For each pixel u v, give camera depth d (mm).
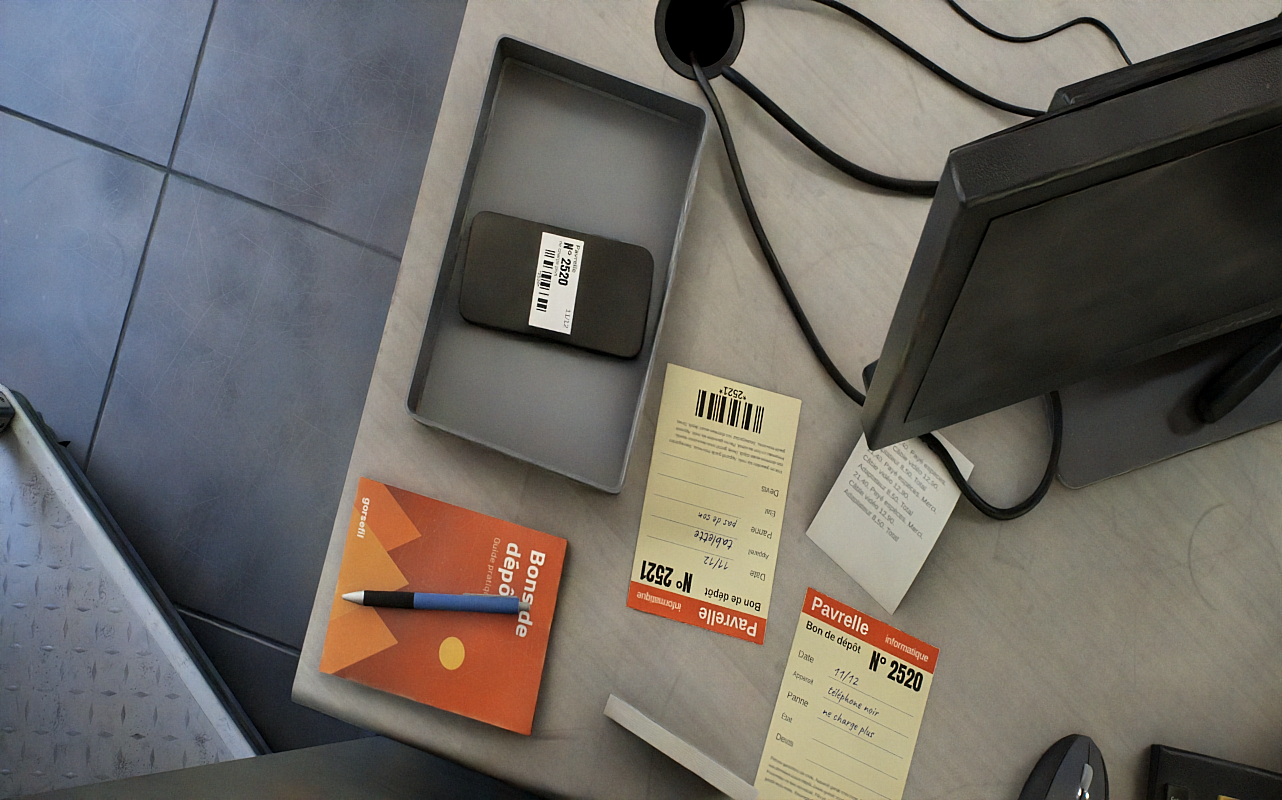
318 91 2050
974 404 972
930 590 1071
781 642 1065
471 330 1089
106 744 1752
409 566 1057
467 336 1089
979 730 1059
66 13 2060
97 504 1845
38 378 1992
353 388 1996
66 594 1774
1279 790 1037
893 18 1128
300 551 1966
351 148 2040
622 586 1069
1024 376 945
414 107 2049
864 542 1065
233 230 2022
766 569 1071
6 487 1790
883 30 1121
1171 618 1071
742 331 1095
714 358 1092
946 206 696
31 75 2048
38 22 2058
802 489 1080
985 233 704
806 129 1116
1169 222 771
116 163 2033
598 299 1084
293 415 1990
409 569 1057
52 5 2061
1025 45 1127
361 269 2017
